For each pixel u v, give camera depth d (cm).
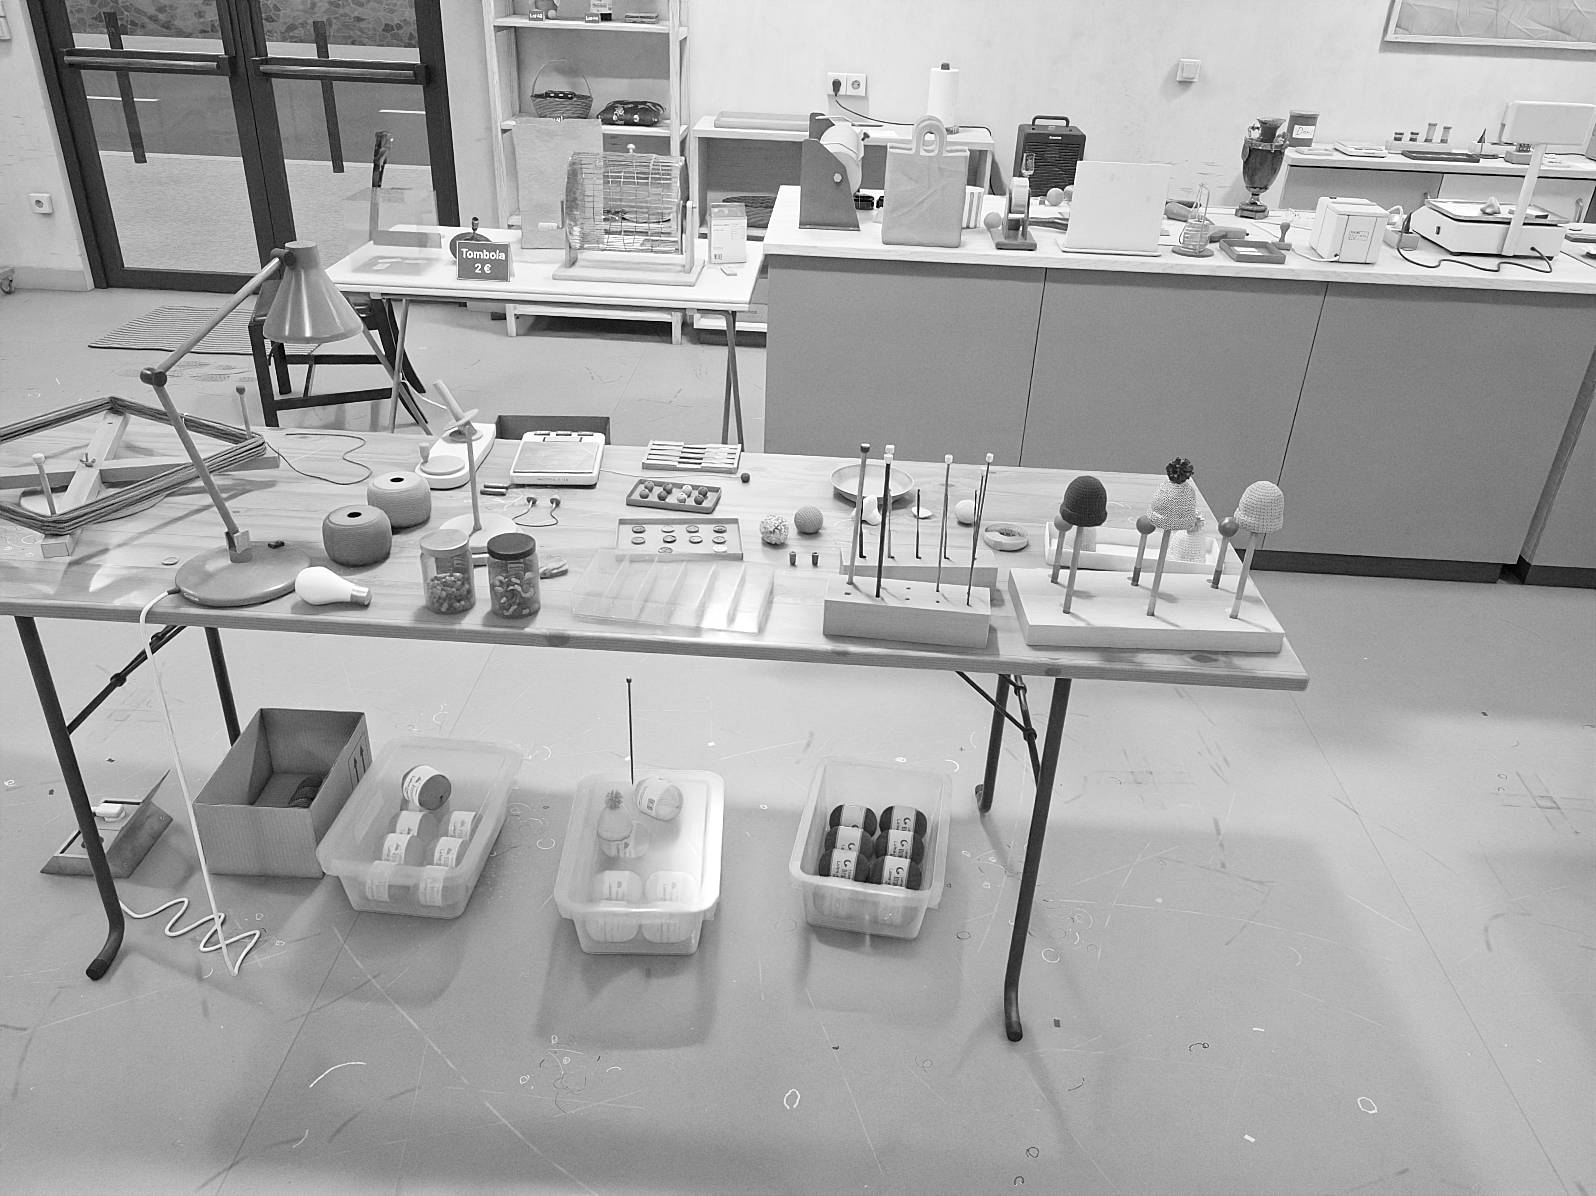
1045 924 231.3
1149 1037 208.5
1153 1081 200.5
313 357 458.6
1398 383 332.0
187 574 177.5
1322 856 251.3
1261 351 329.8
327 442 228.1
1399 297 321.0
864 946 224.7
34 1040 199.8
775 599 181.5
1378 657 322.2
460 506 205.8
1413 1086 201.5
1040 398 339.5
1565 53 494.5
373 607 175.2
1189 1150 189.4
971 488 220.0
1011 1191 182.1
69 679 291.6
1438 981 222.1
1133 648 172.7
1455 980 222.5
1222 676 168.5
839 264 324.7
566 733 279.6
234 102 538.1
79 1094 191.1
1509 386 330.8
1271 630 171.7
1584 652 328.4
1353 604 347.6
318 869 233.9
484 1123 189.1
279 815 227.7
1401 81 502.6
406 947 220.5
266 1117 188.7
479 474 217.7
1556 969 225.8
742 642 170.5
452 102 526.6
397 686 293.9
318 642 310.1
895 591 173.2
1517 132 317.1
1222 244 331.6
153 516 198.4
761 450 432.6
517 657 307.2
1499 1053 208.1
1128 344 330.9
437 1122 189.0
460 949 220.5
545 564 184.9
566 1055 200.9
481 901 231.3
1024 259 319.5
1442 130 510.7
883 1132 190.2
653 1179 181.8
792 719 287.7
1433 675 315.3
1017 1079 199.9
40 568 181.8
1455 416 335.6
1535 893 243.8
